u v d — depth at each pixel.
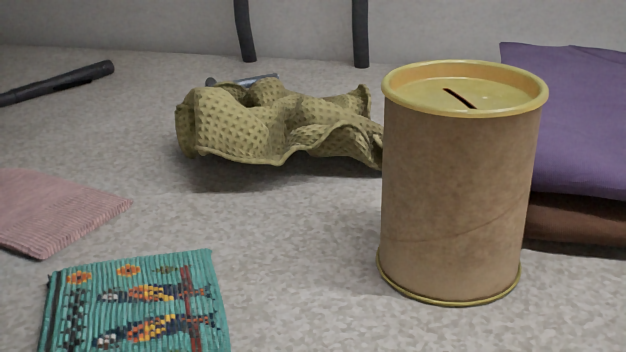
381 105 0.558
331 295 0.322
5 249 0.364
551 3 0.610
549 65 0.497
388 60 0.670
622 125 0.393
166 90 0.603
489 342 0.289
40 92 0.588
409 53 0.662
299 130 0.410
